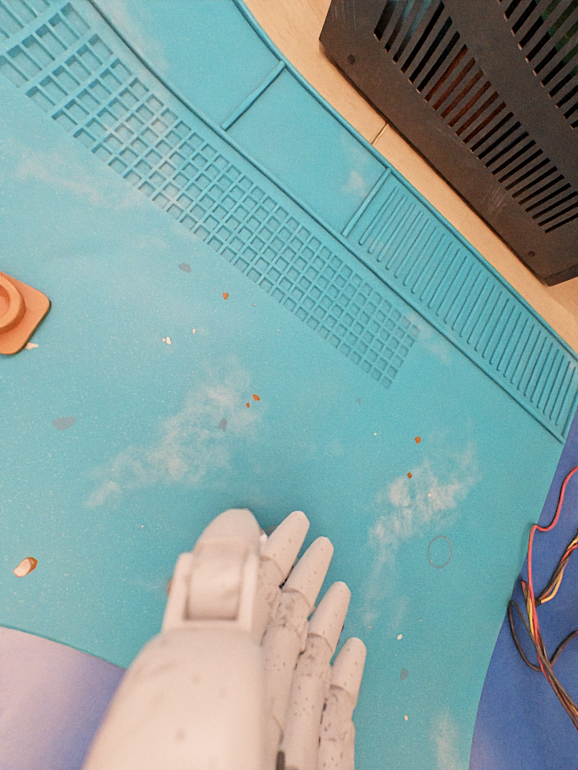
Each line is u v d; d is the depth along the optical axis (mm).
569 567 326
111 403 204
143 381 212
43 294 194
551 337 346
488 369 307
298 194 263
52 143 208
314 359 253
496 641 287
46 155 206
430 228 305
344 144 283
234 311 236
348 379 261
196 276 229
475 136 279
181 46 243
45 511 187
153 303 218
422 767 249
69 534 190
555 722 297
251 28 263
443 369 294
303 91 274
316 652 153
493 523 295
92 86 221
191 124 239
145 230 221
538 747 288
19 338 188
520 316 331
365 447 260
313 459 244
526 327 332
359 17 261
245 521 93
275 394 240
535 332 339
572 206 377
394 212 291
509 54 240
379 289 279
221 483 221
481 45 243
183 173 233
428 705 256
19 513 183
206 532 87
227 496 222
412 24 263
